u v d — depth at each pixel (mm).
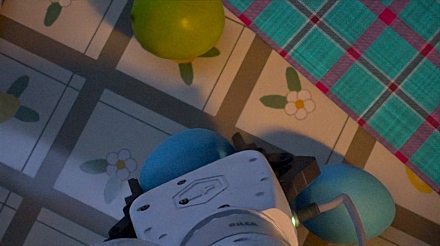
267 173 819
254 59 985
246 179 818
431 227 954
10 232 954
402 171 962
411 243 950
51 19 991
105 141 968
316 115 973
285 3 992
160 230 798
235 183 817
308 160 861
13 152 966
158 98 978
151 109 976
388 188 959
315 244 951
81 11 992
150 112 973
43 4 994
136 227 822
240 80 981
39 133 970
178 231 786
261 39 989
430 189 959
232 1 993
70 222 954
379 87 976
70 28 989
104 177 962
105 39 987
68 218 956
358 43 984
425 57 982
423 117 971
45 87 978
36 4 994
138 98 978
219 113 975
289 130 970
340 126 971
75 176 962
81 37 988
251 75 982
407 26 988
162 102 977
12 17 991
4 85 979
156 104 977
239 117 972
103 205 957
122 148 967
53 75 980
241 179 820
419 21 989
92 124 971
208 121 974
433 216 954
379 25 988
